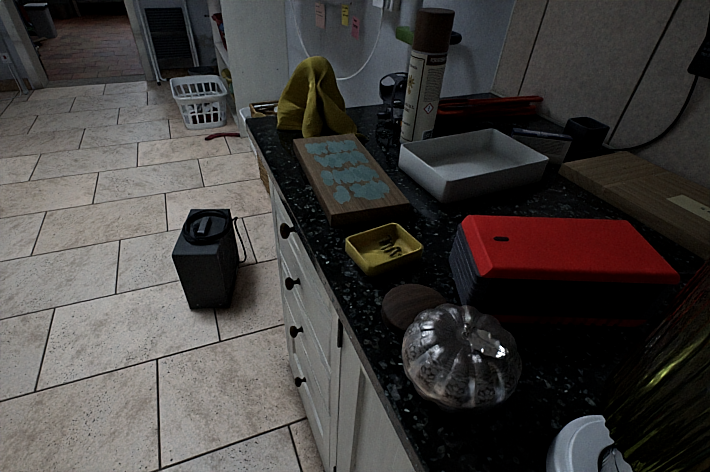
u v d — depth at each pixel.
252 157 2.628
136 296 1.609
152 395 1.270
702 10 0.546
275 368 1.361
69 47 4.855
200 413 1.227
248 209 2.135
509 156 0.647
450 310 0.307
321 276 0.446
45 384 1.290
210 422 1.205
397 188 0.537
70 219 2.017
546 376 0.334
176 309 1.560
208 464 1.111
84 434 1.167
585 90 0.731
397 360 0.343
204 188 2.296
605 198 0.563
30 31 5.317
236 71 2.584
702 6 0.545
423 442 0.288
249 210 2.128
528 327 0.376
